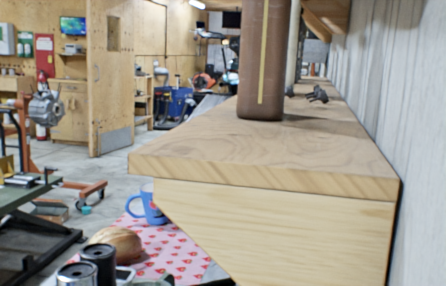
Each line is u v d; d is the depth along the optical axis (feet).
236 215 1.118
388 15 1.464
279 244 1.111
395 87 1.235
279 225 1.100
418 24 1.030
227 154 1.171
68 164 17.249
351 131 1.625
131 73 20.199
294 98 2.733
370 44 1.853
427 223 0.817
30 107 12.311
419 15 1.029
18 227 11.006
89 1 16.945
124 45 19.407
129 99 20.314
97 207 12.841
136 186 14.939
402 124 1.103
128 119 20.445
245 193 1.100
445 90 0.782
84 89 19.683
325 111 2.170
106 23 18.030
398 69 1.216
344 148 1.318
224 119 1.764
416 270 0.861
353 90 2.380
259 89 1.734
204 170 1.106
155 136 23.482
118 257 3.375
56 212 11.990
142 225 4.263
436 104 0.829
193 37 36.714
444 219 0.725
